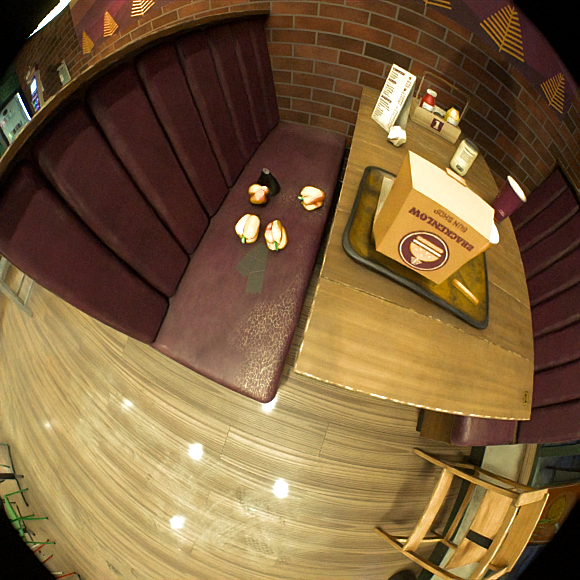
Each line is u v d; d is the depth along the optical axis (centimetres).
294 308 63.5
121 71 21.4
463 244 19.6
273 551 63.8
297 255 69.6
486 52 24.3
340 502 75.8
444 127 55.3
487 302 31.5
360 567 56.5
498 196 38.9
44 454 59.1
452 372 28.9
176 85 37.3
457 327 31.8
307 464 84.1
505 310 33.1
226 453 84.9
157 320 57.3
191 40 32.2
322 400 95.5
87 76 13.9
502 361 28.9
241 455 84.9
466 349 30.2
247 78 62.8
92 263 33.1
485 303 31.9
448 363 29.5
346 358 30.1
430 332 31.5
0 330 86.9
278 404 94.6
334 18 46.2
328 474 82.0
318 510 74.4
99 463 71.8
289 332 61.3
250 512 73.4
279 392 96.7
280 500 76.7
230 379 55.7
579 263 25.7
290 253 69.9
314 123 100.5
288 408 94.0
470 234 18.0
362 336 31.3
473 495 57.1
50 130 13.8
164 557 53.0
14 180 10.1
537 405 38.0
